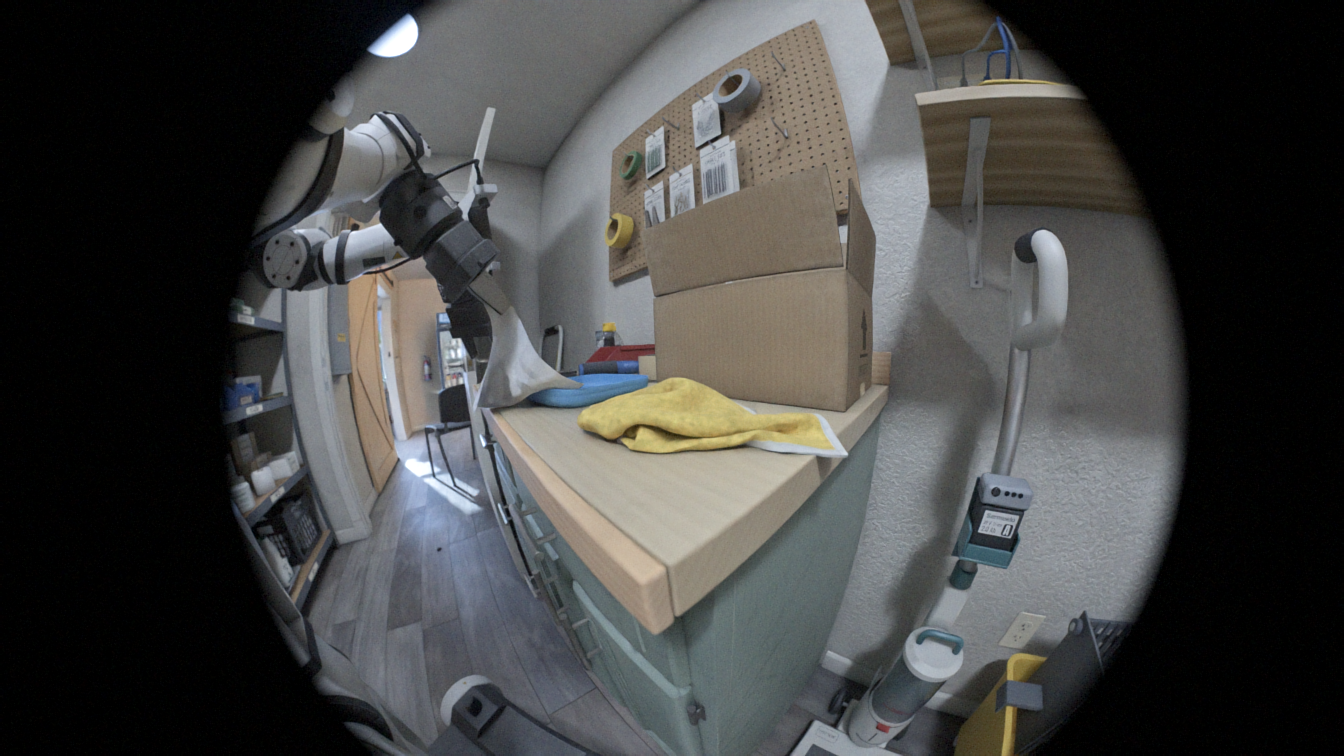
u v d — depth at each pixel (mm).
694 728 200
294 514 479
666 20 566
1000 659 291
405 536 1065
